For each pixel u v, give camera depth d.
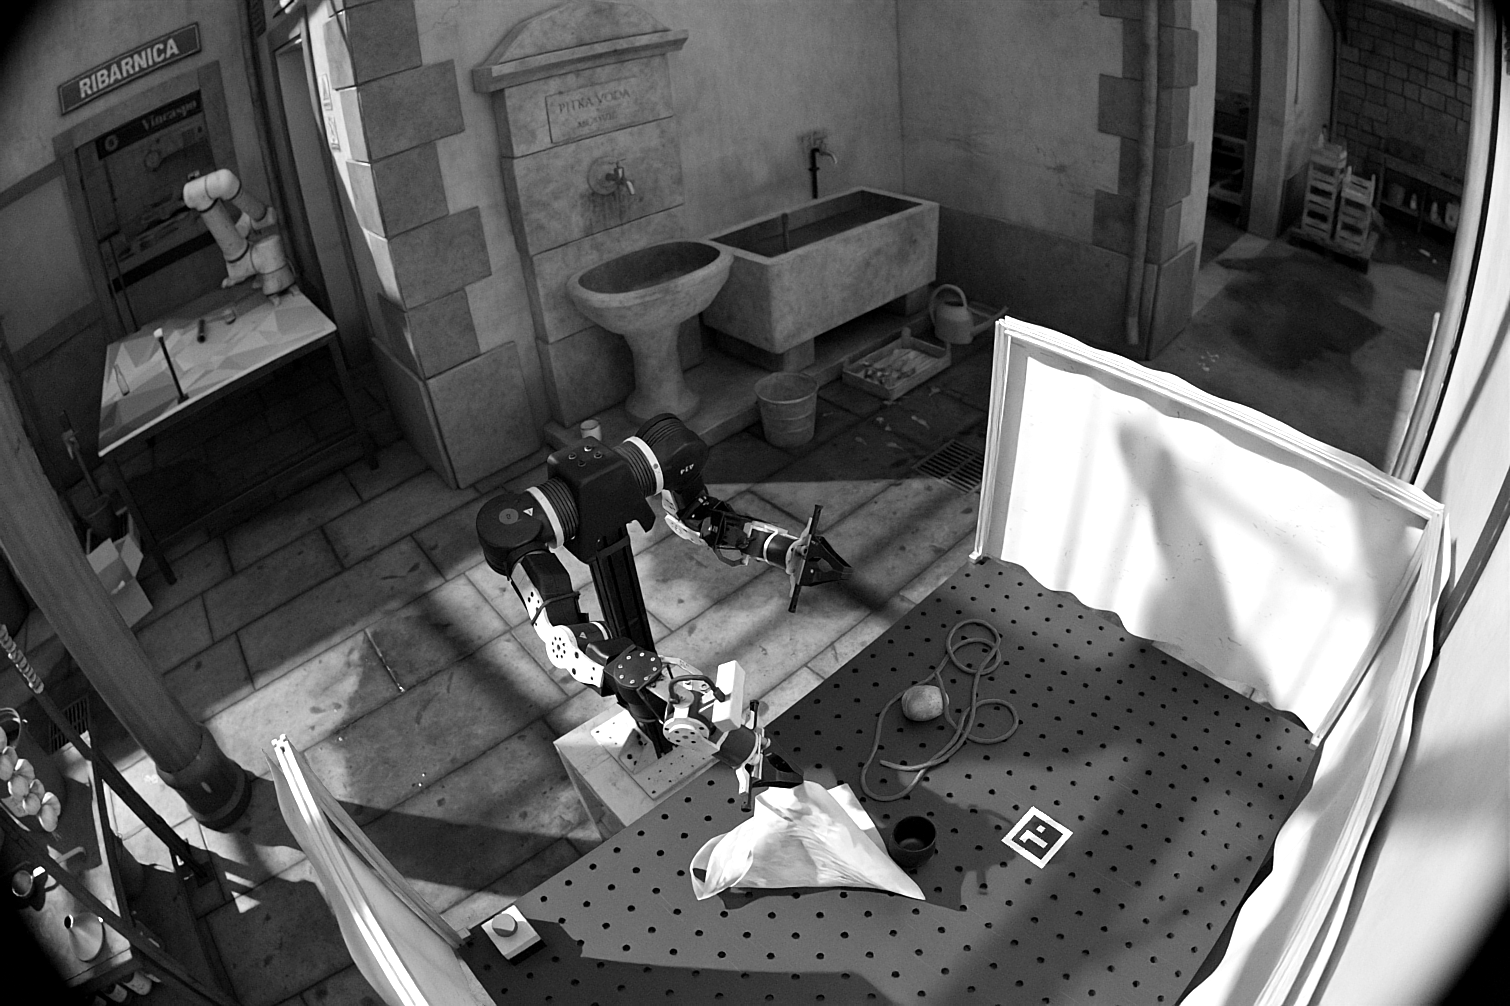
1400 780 0.605
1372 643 1.018
